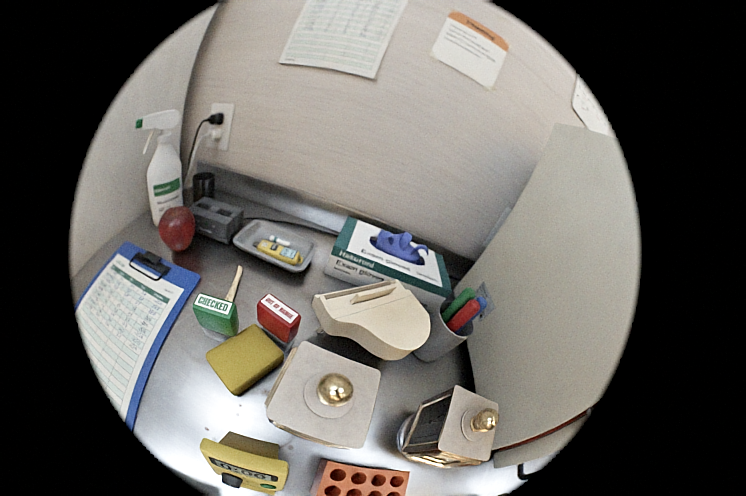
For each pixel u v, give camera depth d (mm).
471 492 105
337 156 422
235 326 197
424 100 325
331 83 328
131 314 161
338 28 243
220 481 76
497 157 359
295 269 337
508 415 162
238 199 479
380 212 485
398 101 336
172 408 117
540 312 199
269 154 432
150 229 286
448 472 143
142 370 123
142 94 160
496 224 445
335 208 477
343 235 380
